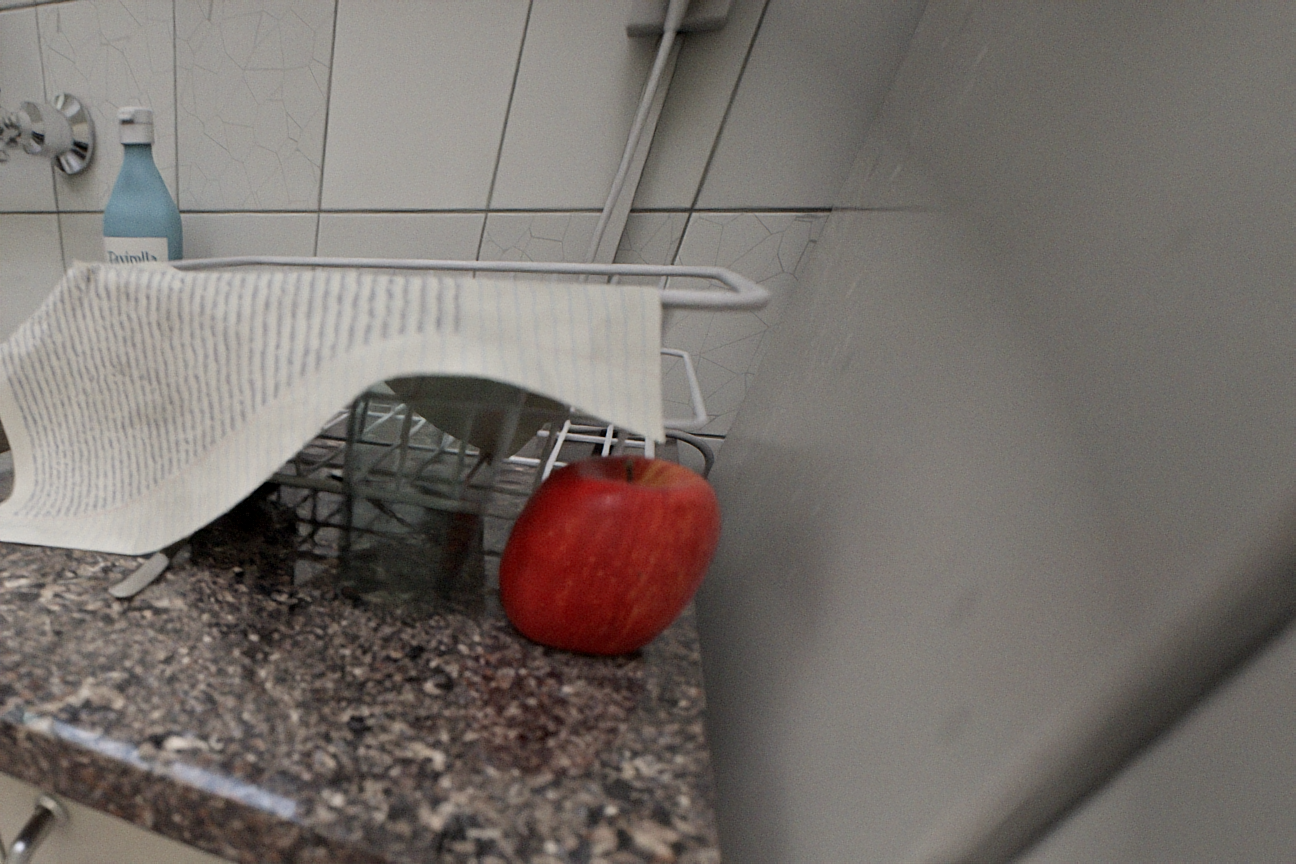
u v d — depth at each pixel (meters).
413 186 0.564
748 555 0.365
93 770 0.230
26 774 0.252
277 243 0.634
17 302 0.791
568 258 0.544
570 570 0.250
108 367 0.374
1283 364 0.111
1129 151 0.167
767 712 0.270
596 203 0.519
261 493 0.429
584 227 0.530
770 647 0.290
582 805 0.205
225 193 0.630
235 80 0.579
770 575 0.320
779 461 0.367
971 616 0.167
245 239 0.644
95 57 0.617
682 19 0.415
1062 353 0.166
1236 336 0.121
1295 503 0.104
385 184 0.572
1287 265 0.116
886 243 0.316
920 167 0.305
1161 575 0.120
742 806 0.264
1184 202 0.144
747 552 0.369
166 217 0.593
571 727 0.237
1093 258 0.167
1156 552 0.122
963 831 0.150
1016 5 0.262
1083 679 0.129
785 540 0.316
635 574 0.241
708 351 0.537
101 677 0.261
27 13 0.622
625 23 0.439
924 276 0.262
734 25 0.442
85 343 0.381
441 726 0.237
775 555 0.323
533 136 0.514
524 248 0.554
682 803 0.206
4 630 0.291
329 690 0.255
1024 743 0.138
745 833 0.253
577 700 0.250
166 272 0.352
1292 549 0.105
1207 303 0.130
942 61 0.324
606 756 0.224
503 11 0.485
